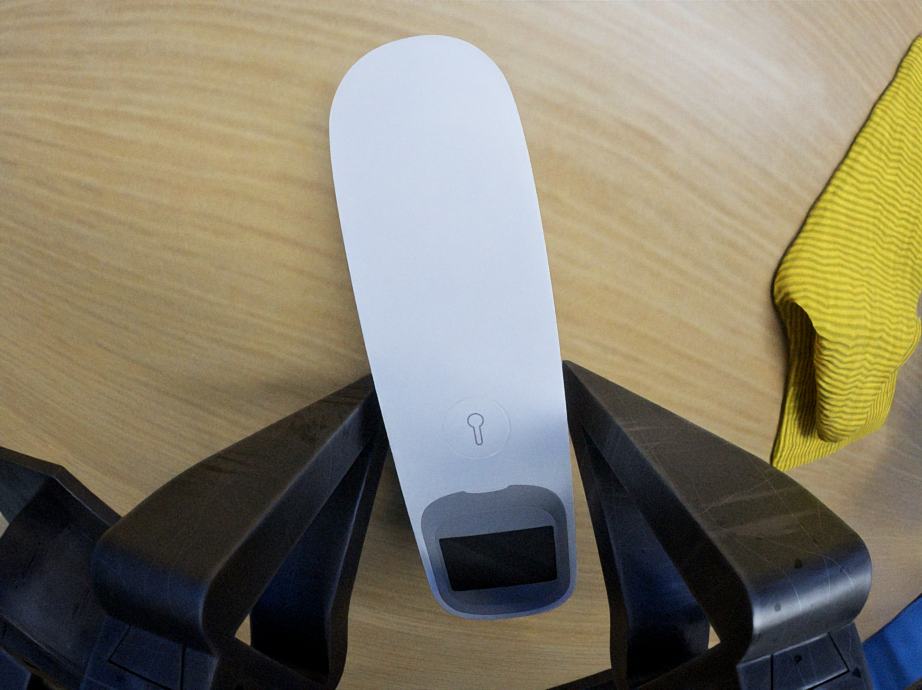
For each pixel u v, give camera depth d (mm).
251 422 128
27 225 94
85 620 132
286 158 91
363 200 72
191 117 84
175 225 98
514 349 77
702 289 104
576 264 102
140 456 140
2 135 77
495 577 94
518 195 70
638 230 97
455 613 96
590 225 97
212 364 118
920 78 60
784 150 84
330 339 113
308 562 71
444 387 80
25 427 140
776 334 109
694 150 87
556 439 82
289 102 84
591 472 82
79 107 78
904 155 74
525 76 82
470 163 69
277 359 117
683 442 58
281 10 73
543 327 76
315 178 93
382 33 77
